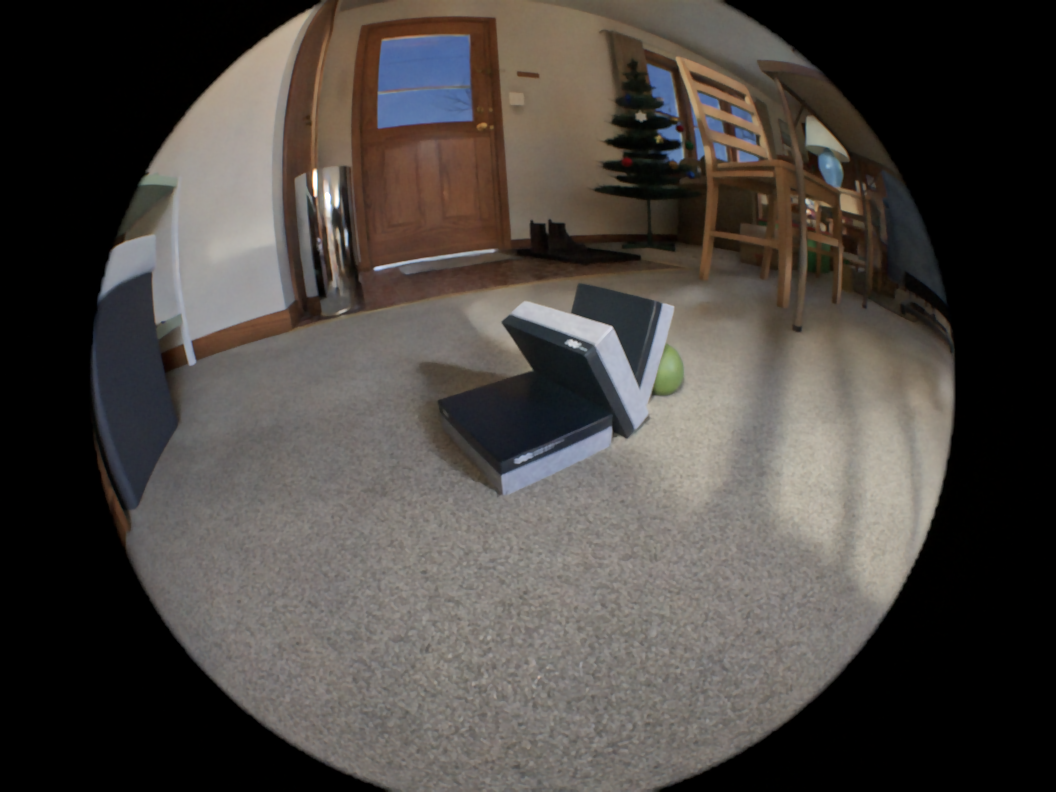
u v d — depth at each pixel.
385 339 0.779
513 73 2.055
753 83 2.721
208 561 0.214
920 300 1.794
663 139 1.811
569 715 0.137
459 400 0.412
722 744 0.081
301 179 0.865
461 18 1.650
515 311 0.424
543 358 0.404
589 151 2.539
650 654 0.169
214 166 0.645
